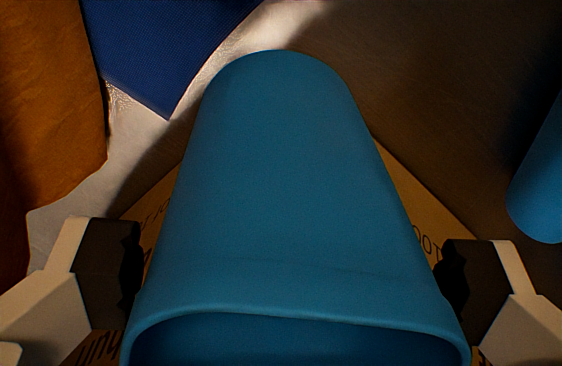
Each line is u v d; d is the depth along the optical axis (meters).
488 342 0.102
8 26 0.238
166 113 0.338
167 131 0.351
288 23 0.282
